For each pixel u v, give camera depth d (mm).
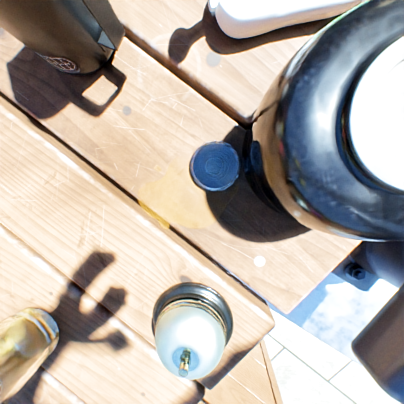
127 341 192
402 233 76
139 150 167
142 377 196
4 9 99
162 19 151
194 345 138
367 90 64
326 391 965
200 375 142
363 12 68
